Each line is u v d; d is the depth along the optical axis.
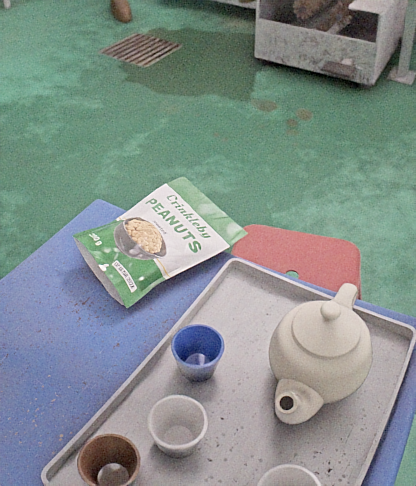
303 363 0.404
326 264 0.833
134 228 0.617
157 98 1.977
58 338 0.505
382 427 0.383
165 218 0.640
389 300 1.053
